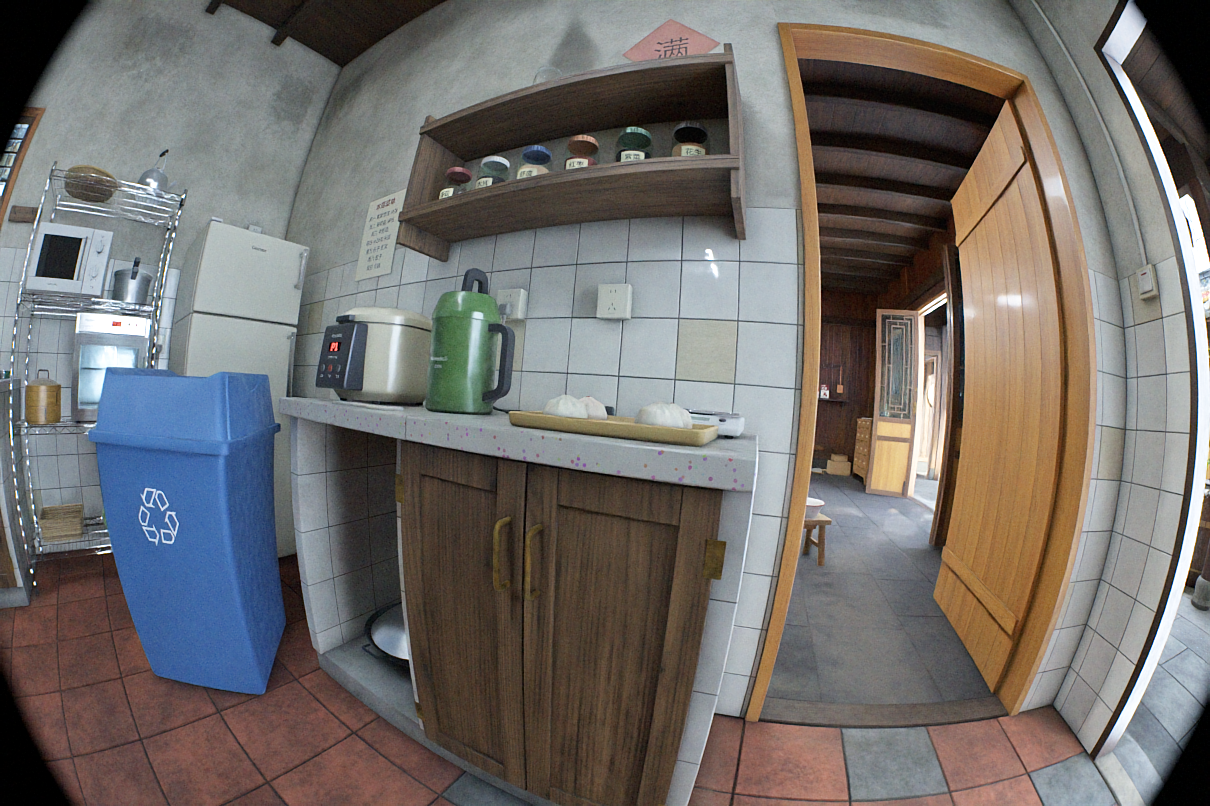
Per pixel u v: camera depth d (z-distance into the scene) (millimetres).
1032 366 891
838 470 5986
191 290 1019
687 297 1021
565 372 1144
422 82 1423
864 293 6043
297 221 1780
